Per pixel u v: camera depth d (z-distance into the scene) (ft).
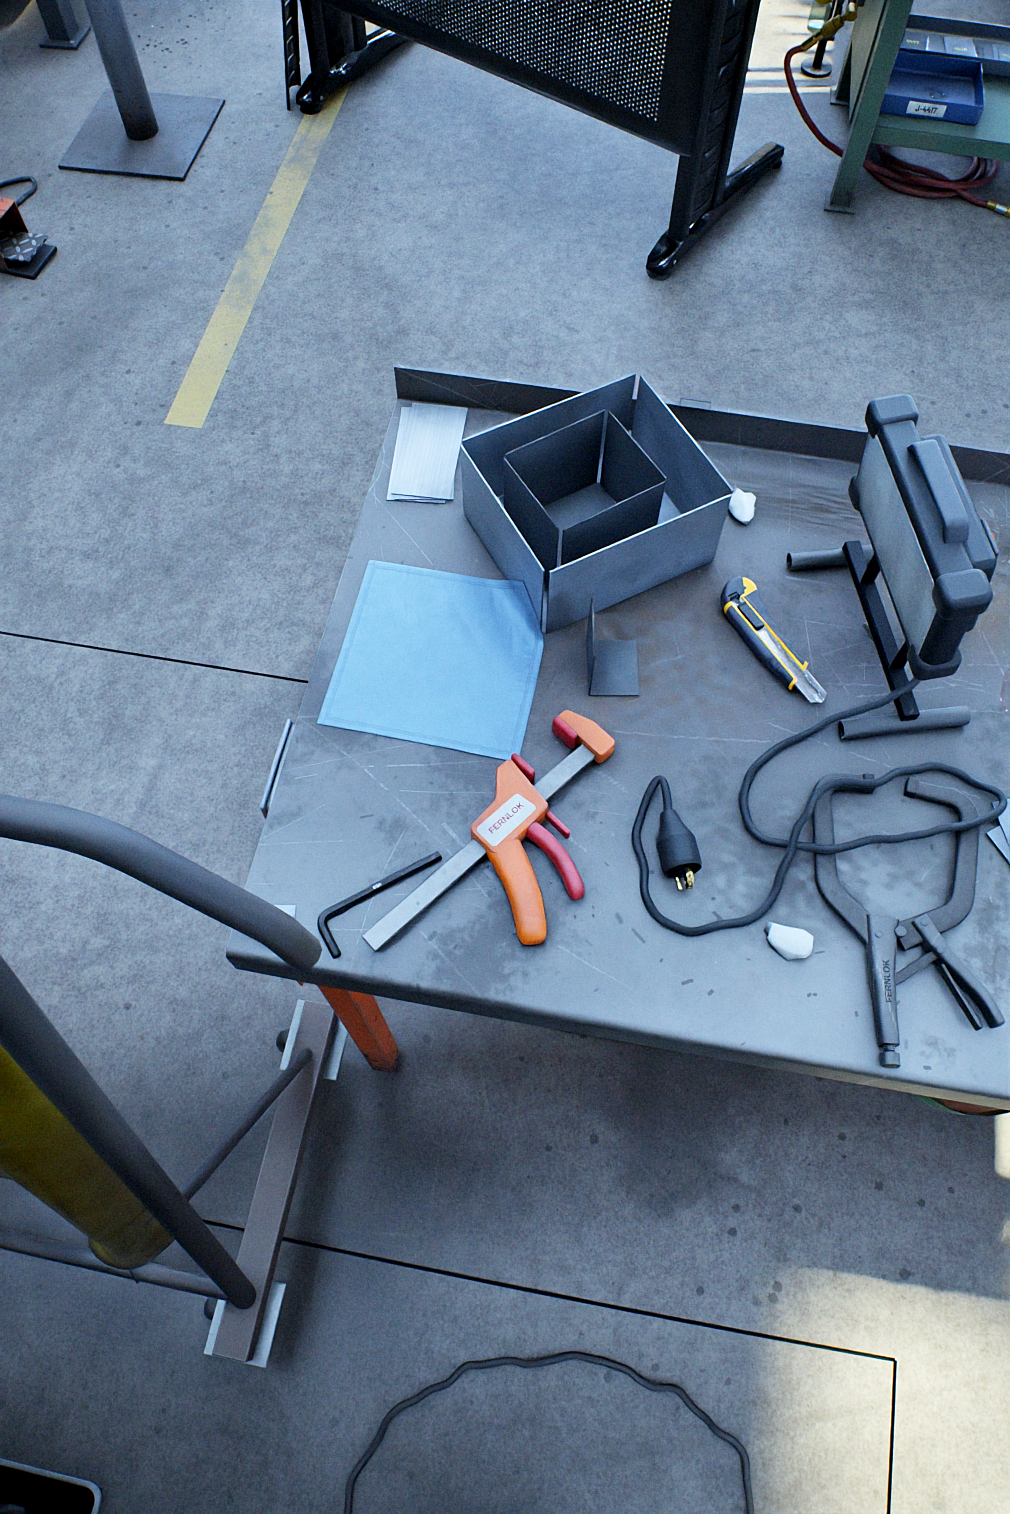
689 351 8.069
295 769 3.395
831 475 3.934
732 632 3.624
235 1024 5.797
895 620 3.646
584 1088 5.644
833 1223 5.337
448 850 3.270
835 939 3.141
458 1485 4.833
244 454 7.616
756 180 8.836
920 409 7.808
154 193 8.944
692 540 3.556
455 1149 5.506
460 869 3.189
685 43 6.996
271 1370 5.047
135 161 9.085
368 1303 5.180
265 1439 4.915
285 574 7.140
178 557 7.207
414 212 8.806
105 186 8.995
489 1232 5.326
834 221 8.760
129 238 8.683
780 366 8.000
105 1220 3.859
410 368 3.956
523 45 7.779
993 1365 5.040
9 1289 5.199
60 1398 4.985
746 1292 5.197
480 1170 5.460
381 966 3.108
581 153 9.161
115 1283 5.216
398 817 3.320
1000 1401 4.969
